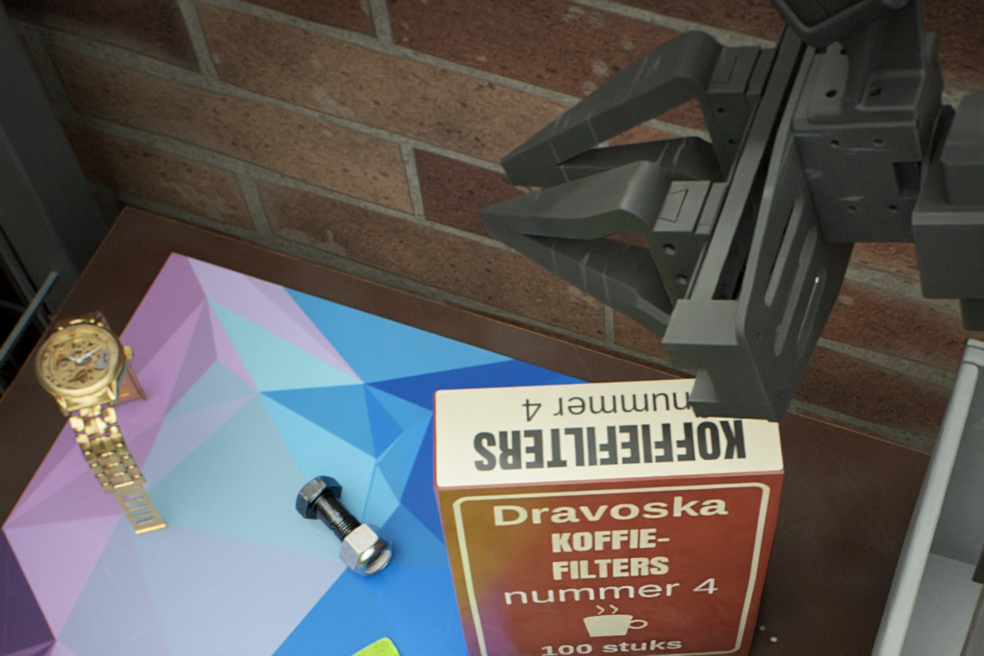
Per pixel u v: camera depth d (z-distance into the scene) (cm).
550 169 49.0
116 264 84.6
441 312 83.3
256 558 76.6
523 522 60.8
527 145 48.6
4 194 84.1
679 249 43.1
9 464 79.2
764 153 43.3
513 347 82.3
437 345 82.1
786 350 42.4
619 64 68.9
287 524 77.5
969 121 39.6
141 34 79.2
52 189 84.4
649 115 46.2
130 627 75.0
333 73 76.5
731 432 59.4
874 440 79.9
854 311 78.1
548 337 82.6
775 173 40.4
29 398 80.9
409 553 76.8
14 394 81.0
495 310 89.7
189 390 80.9
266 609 75.4
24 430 80.0
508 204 47.2
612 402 59.8
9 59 77.6
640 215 42.5
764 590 76.2
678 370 88.4
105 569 76.4
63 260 88.2
